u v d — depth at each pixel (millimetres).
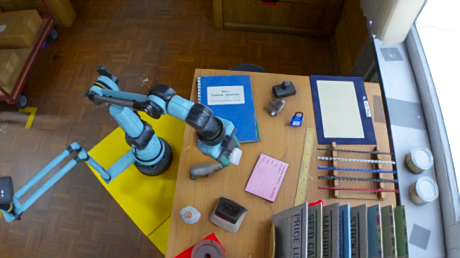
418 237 965
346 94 1225
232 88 1222
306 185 1055
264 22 2264
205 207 1025
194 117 662
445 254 932
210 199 1038
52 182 823
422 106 1212
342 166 1089
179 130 1299
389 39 1151
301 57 2232
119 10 2480
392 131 1152
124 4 2514
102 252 1615
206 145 757
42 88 2122
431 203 1018
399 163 1091
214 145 746
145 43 2298
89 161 923
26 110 2036
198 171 1025
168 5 2493
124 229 1678
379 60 1314
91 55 2255
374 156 1097
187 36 2325
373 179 1038
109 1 2539
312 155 1109
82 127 1973
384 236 793
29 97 2088
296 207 866
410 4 1005
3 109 2043
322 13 2115
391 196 1035
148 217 1133
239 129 1140
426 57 1225
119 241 1646
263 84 1249
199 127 670
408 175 1069
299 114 1186
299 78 1263
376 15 1142
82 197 1758
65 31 2385
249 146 1126
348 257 752
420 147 1058
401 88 1246
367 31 1580
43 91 2110
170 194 1175
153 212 1142
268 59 2221
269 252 937
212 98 1199
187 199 1037
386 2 1062
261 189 1044
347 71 1912
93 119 2000
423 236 965
